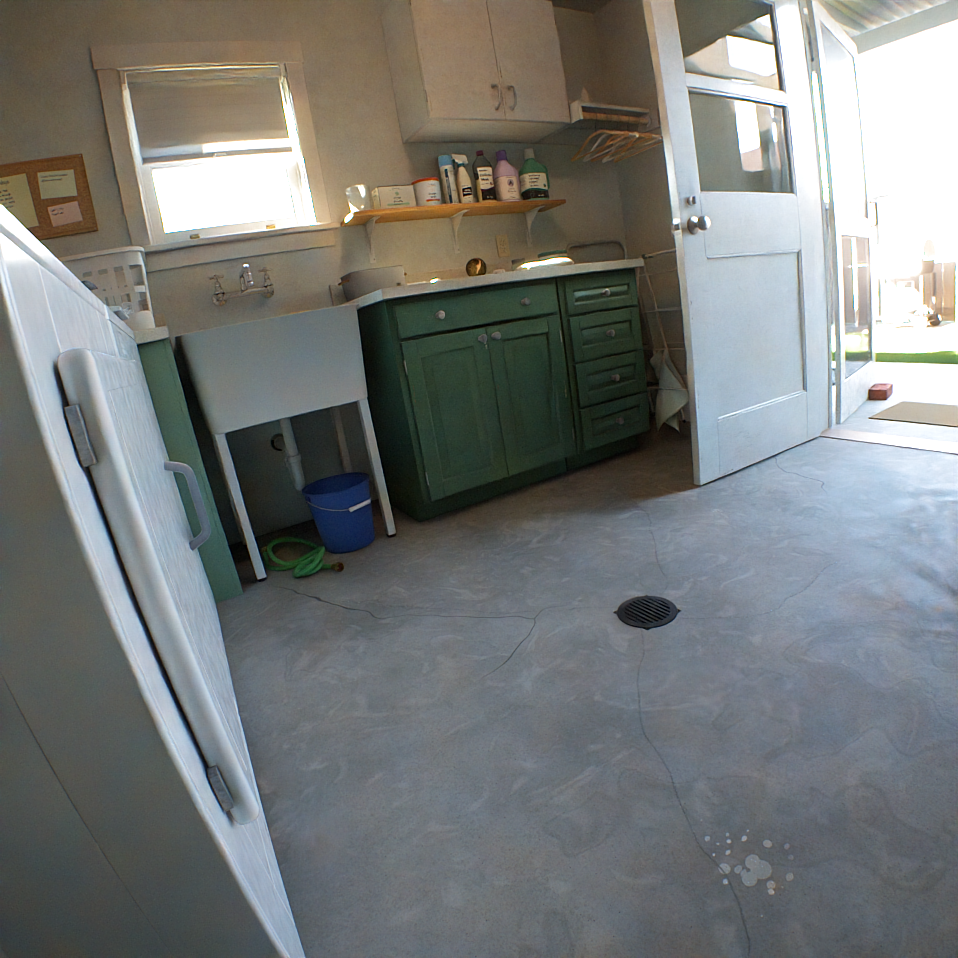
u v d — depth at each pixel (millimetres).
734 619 1233
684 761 872
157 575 461
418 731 1060
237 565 2091
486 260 2715
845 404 2561
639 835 754
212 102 2006
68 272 573
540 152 2756
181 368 2131
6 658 341
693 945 583
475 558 1814
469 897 703
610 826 779
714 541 1631
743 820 738
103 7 1723
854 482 1855
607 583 1508
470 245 2659
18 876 358
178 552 664
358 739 1061
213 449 2246
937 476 1761
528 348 2217
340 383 1896
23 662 347
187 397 2161
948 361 3537
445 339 2032
